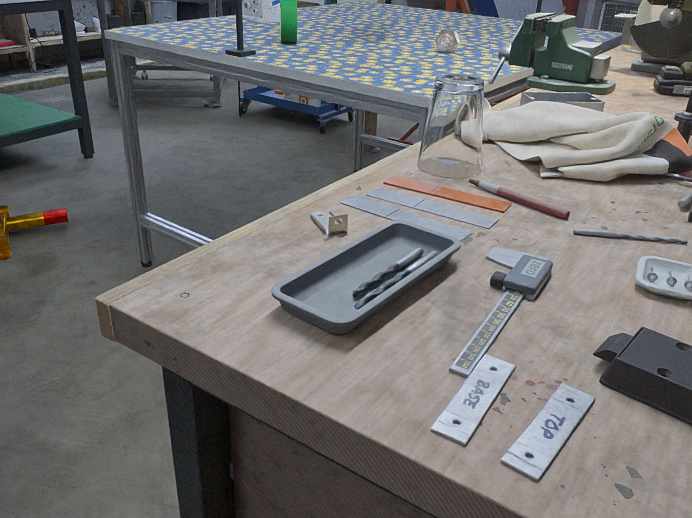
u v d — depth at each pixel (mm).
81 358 1928
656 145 895
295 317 539
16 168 3298
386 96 1485
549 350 511
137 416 1717
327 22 2380
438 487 398
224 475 667
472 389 460
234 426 634
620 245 687
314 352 497
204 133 3944
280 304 556
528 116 975
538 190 821
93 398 1773
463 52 1932
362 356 495
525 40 1358
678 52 1417
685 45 1405
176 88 4922
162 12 5900
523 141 972
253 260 625
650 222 745
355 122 3286
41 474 1529
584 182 854
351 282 589
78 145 3654
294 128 4110
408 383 468
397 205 760
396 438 418
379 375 475
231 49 1767
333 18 2481
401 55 1850
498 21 2589
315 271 575
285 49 1863
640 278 598
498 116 994
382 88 1484
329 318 500
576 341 524
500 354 504
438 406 447
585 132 933
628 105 1241
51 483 1506
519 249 669
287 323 531
